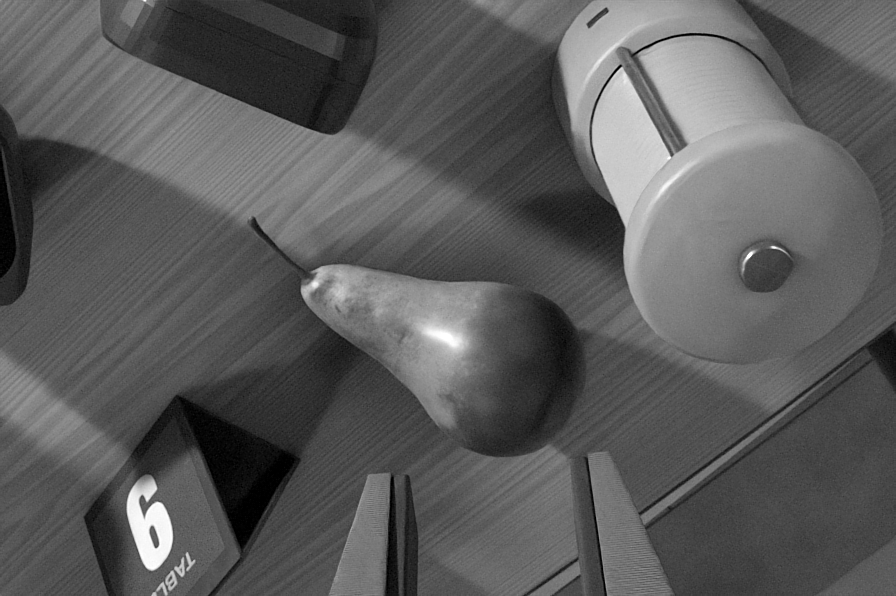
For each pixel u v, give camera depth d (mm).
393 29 613
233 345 693
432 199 650
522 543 742
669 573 1709
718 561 1697
